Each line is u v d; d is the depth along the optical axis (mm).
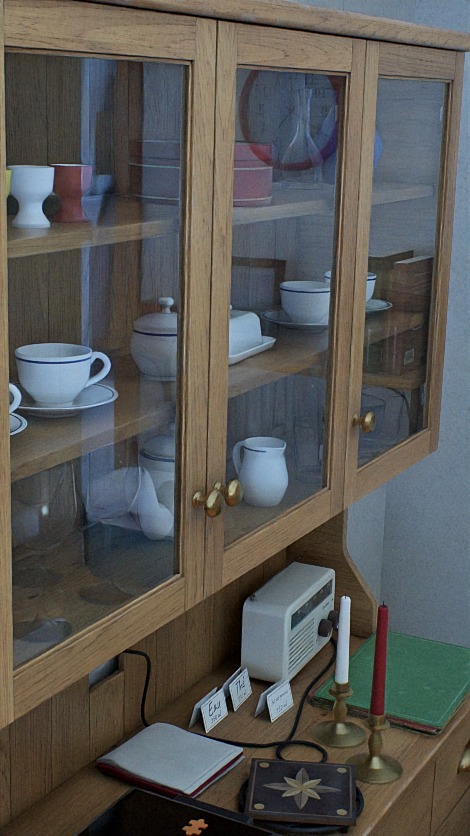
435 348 2203
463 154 2742
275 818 1761
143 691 2018
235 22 1483
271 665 2185
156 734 1986
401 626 3042
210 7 1370
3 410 1172
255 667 2199
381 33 1780
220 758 1920
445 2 2696
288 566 2323
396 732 2058
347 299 1833
